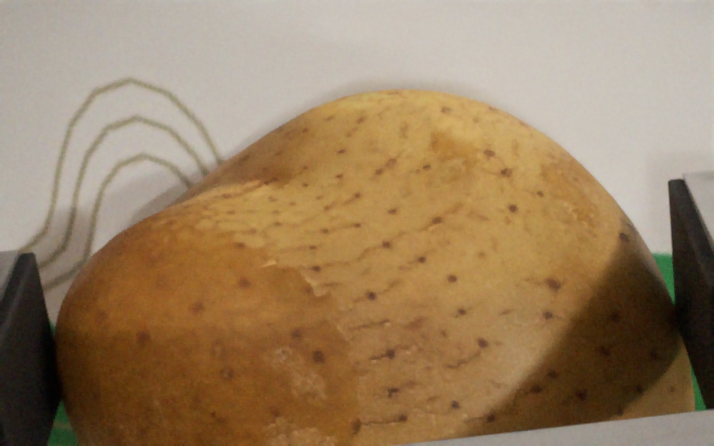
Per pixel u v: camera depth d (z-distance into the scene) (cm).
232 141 28.1
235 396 21.9
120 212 28.7
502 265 22.3
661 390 23.4
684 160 26.5
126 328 22.4
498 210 22.6
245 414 21.9
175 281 22.3
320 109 24.2
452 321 22.0
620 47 26.5
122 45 28.3
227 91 28.0
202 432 22.1
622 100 26.6
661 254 26.7
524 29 26.8
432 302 22.0
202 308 22.1
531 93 26.9
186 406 22.1
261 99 27.9
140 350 22.3
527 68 26.8
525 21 26.8
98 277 23.1
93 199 28.8
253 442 22.0
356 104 23.9
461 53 27.1
